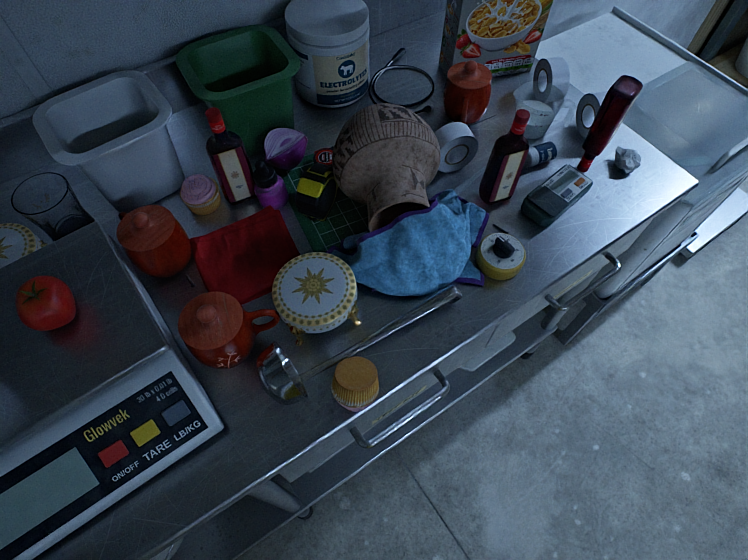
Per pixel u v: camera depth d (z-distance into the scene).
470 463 1.430
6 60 0.682
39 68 0.716
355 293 0.624
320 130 0.871
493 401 1.529
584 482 1.408
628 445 1.466
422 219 0.670
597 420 1.504
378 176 0.653
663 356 1.622
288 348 0.651
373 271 0.681
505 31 0.875
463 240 0.708
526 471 1.421
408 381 0.632
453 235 0.688
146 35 0.773
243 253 0.723
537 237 0.757
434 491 1.387
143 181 0.725
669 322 1.689
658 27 1.815
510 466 1.427
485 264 0.697
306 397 0.591
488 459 1.437
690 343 1.649
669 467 1.434
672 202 0.806
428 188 0.804
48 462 0.505
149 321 0.557
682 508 1.374
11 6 0.639
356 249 0.708
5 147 0.750
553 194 0.760
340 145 0.664
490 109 0.911
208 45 0.756
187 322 0.571
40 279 0.522
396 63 0.978
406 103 0.914
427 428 1.481
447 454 1.442
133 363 0.531
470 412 1.509
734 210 1.867
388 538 1.321
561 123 0.896
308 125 0.877
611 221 0.777
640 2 1.600
